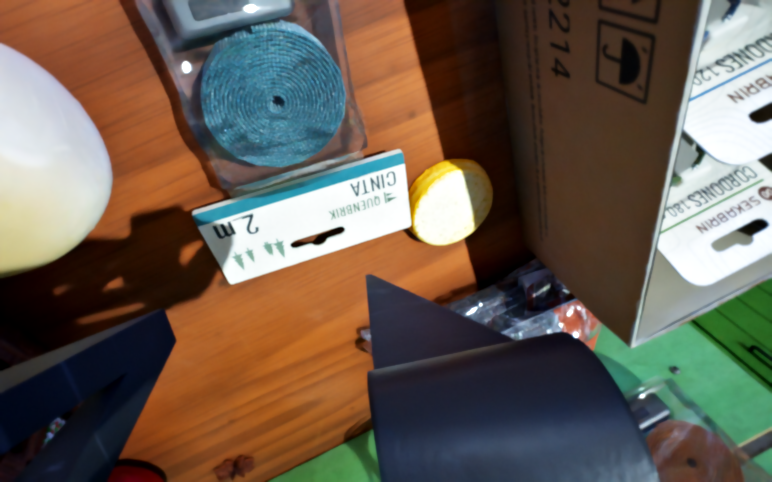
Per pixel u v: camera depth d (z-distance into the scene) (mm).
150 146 188
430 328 63
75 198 129
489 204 266
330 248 243
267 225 219
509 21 197
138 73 169
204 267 236
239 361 293
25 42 152
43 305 217
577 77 172
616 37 143
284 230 225
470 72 220
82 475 81
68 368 82
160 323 108
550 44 178
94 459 84
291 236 229
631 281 205
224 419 326
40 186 118
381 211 237
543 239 280
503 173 271
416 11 192
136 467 310
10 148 111
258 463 383
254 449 367
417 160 242
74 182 128
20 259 126
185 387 290
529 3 177
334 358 327
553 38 174
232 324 270
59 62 159
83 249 206
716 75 163
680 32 120
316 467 402
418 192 246
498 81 229
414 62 206
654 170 156
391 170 221
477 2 199
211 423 324
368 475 385
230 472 364
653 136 148
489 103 235
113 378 91
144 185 198
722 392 352
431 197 246
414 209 249
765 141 149
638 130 154
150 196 202
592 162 190
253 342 286
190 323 257
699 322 1407
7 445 69
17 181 113
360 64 198
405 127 226
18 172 113
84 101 169
